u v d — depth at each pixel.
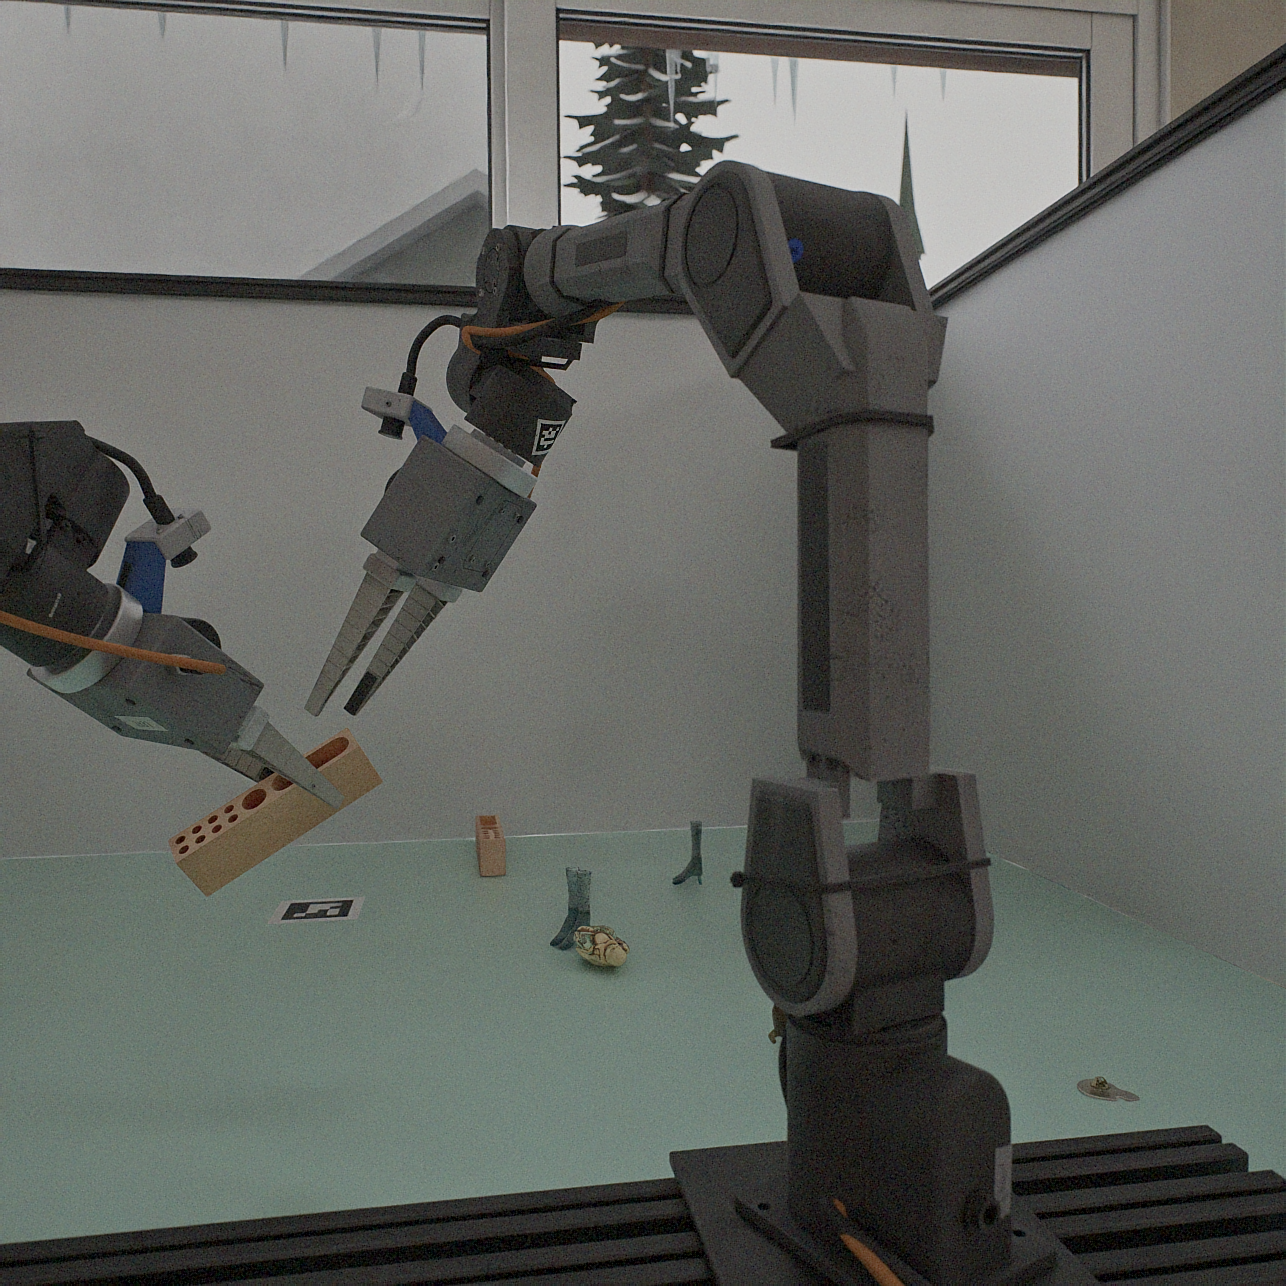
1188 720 0.905
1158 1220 0.449
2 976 0.854
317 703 0.717
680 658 1.395
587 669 1.375
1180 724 0.915
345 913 1.022
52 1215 0.514
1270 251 0.807
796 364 0.421
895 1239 0.397
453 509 0.677
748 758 1.413
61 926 0.989
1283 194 0.794
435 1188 0.535
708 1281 0.415
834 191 0.456
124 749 1.284
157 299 1.280
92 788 1.279
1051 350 1.107
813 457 0.424
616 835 1.365
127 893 1.104
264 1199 0.526
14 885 1.140
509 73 1.513
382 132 1.588
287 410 1.308
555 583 1.366
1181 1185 0.475
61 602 0.581
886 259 0.462
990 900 0.432
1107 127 1.655
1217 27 1.654
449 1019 0.756
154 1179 0.546
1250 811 0.835
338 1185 0.539
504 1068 0.674
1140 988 0.805
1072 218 1.054
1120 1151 0.511
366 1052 0.701
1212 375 0.871
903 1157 0.393
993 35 1.624
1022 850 1.177
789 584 1.418
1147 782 0.960
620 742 1.384
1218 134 0.860
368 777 0.769
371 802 1.333
